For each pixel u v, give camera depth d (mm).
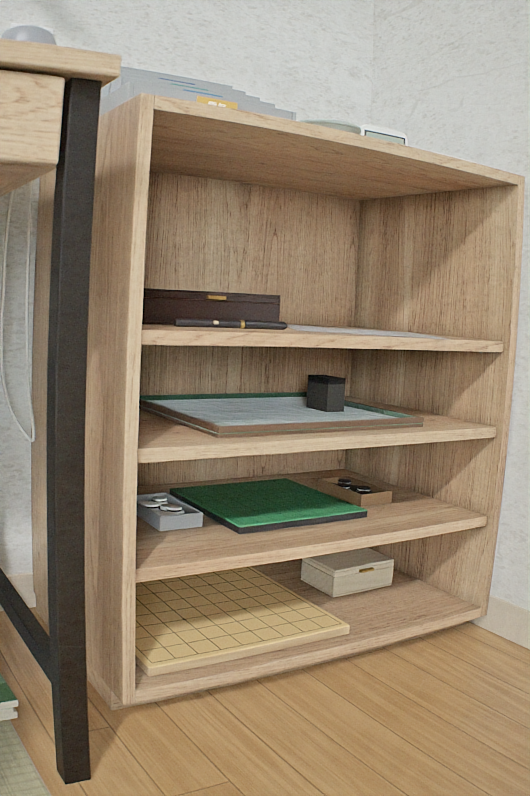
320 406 1178
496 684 1001
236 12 1236
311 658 999
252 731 871
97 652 927
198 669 934
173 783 754
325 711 926
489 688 989
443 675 1031
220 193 1254
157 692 881
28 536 1183
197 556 918
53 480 689
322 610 1112
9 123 609
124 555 835
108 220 848
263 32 1269
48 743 808
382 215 1353
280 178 1207
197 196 1233
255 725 886
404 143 1250
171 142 955
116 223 827
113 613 869
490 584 1173
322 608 1155
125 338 808
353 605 1172
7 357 1128
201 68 1220
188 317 1036
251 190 1283
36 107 619
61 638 709
